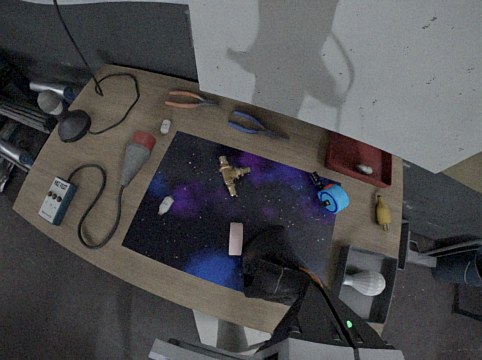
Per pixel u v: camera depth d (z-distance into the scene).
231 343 0.585
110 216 0.451
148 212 0.460
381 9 0.160
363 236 0.467
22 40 0.602
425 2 0.134
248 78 0.328
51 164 0.487
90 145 0.514
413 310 1.035
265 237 0.358
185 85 0.603
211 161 0.515
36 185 0.462
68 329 0.895
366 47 0.210
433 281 1.105
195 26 0.262
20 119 0.932
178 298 0.399
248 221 0.467
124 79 0.605
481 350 0.935
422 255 1.052
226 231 0.456
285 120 0.574
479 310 1.021
